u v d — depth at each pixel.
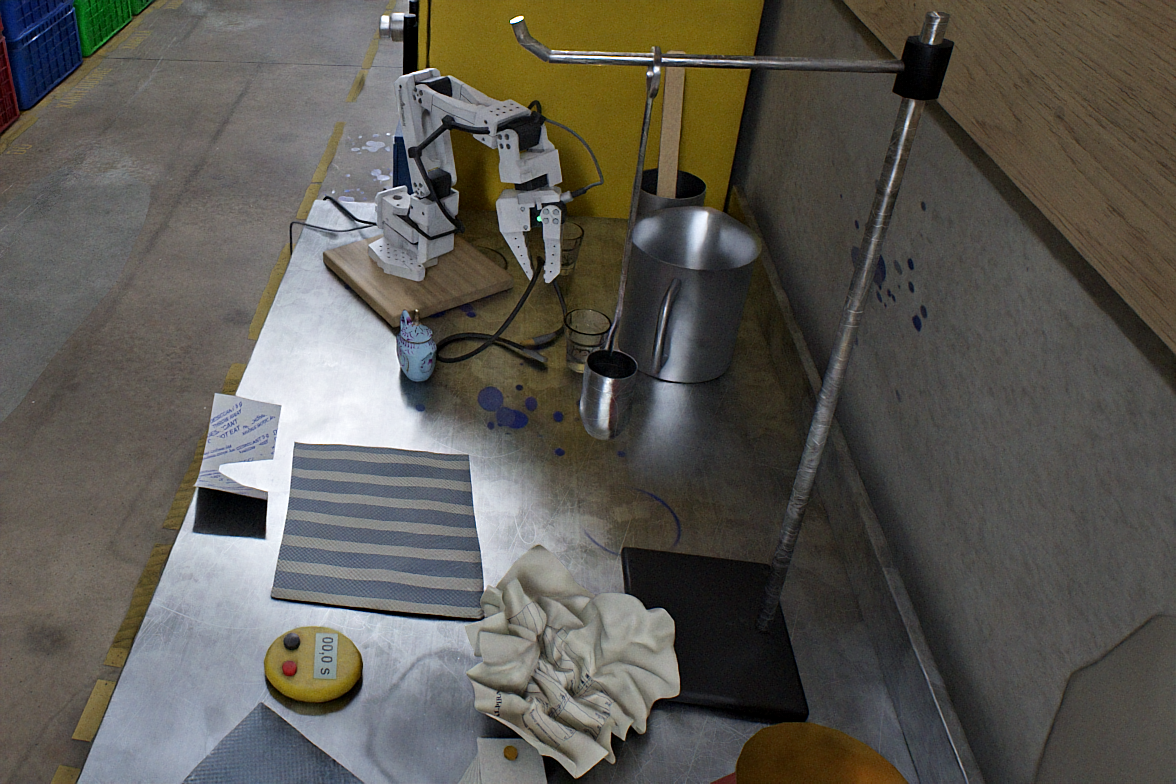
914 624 0.705
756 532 0.863
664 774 0.679
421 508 0.900
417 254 1.216
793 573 0.823
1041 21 0.605
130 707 0.740
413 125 1.122
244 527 0.893
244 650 0.780
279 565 0.849
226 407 0.994
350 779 0.681
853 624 0.777
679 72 1.200
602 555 0.848
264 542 0.877
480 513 0.896
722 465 0.936
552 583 0.815
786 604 0.796
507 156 1.008
